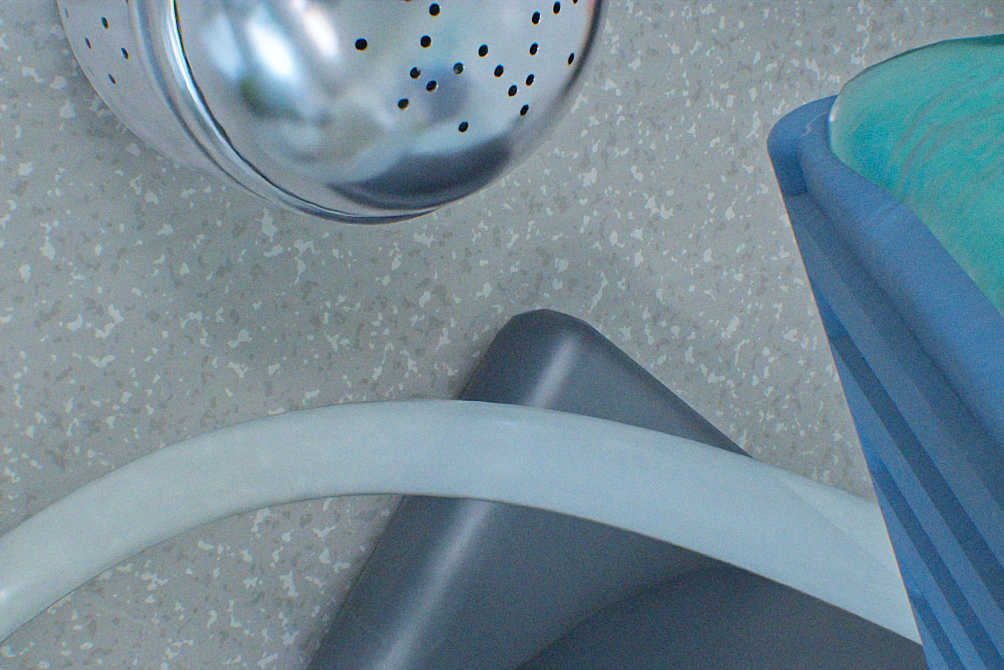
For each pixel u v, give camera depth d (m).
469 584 0.254
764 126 0.300
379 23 0.198
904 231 0.065
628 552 0.268
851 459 0.321
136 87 0.216
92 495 0.248
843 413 0.318
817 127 0.075
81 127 0.240
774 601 0.263
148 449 0.251
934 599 0.075
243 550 0.261
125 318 0.247
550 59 0.210
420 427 0.274
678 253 0.294
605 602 0.267
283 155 0.205
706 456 0.273
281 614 0.266
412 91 0.202
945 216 0.064
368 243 0.264
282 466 0.262
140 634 0.254
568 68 0.213
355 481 0.269
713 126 0.294
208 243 0.251
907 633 0.253
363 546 0.271
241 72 0.200
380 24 0.198
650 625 0.260
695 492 0.273
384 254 0.266
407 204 0.213
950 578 0.072
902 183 0.067
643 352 0.293
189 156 0.220
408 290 0.269
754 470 0.280
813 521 0.288
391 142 0.204
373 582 0.257
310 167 0.206
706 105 0.293
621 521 0.266
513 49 0.206
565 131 0.279
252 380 0.258
